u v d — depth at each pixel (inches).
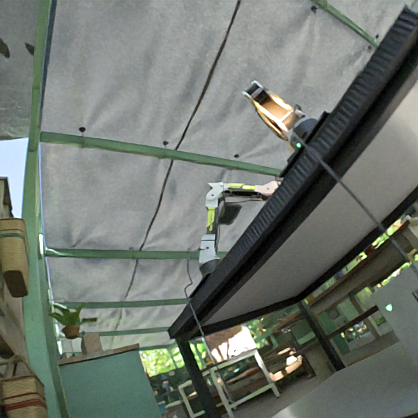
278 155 130.39
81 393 43.02
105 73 81.08
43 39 62.47
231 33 80.90
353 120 17.57
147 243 156.33
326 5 76.25
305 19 82.51
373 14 84.61
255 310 55.27
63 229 130.72
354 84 16.98
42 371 37.09
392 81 15.91
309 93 105.01
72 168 106.30
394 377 24.97
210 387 204.48
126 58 79.55
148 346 323.69
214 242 42.23
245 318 52.82
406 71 14.96
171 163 118.57
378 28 89.46
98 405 42.67
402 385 21.08
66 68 75.96
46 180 106.17
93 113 91.46
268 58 89.98
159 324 257.98
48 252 135.73
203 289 34.39
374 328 83.99
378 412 18.55
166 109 97.37
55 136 90.83
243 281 31.24
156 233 151.80
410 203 41.49
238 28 80.30
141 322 243.20
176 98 95.07
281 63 92.73
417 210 162.31
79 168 107.36
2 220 39.75
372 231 47.77
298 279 50.19
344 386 35.39
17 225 40.64
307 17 82.08
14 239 38.87
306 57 93.65
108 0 64.96
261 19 79.86
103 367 48.48
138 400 46.30
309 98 106.77
